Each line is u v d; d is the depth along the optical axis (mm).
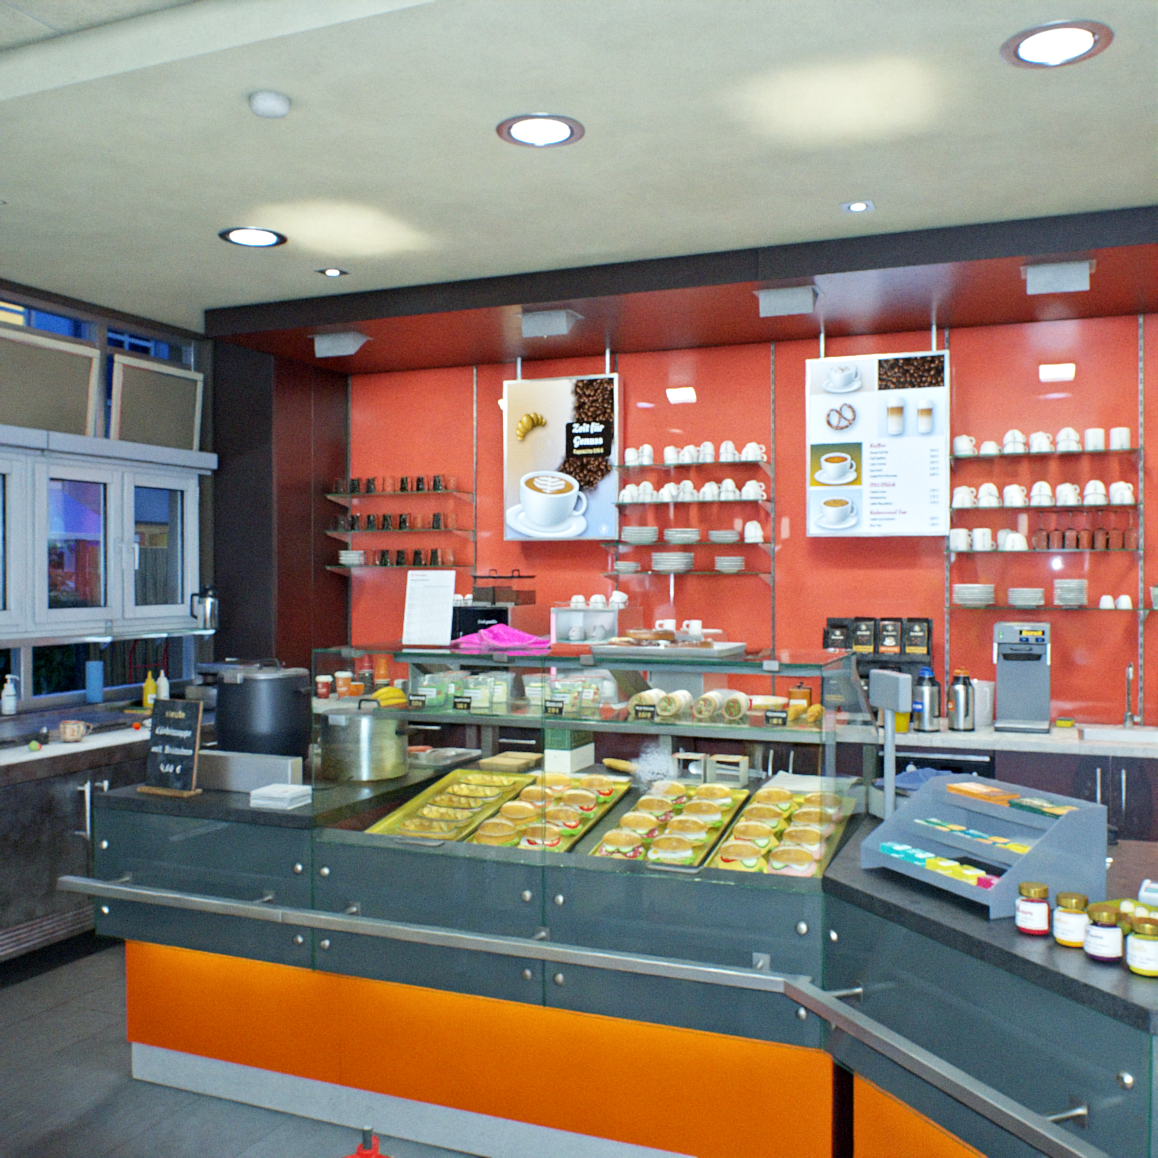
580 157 3607
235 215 4179
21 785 4373
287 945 3215
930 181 3822
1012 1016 2085
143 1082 3589
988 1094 1954
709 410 5986
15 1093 3502
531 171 3733
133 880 3430
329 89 3087
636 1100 2947
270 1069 3390
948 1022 2246
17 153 3537
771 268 4591
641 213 4174
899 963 2387
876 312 5188
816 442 5637
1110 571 5258
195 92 3099
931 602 5565
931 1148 2474
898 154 3574
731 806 3353
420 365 6514
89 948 4881
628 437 6159
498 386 6455
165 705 3548
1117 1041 1865
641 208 4116
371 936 3109
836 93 3117
